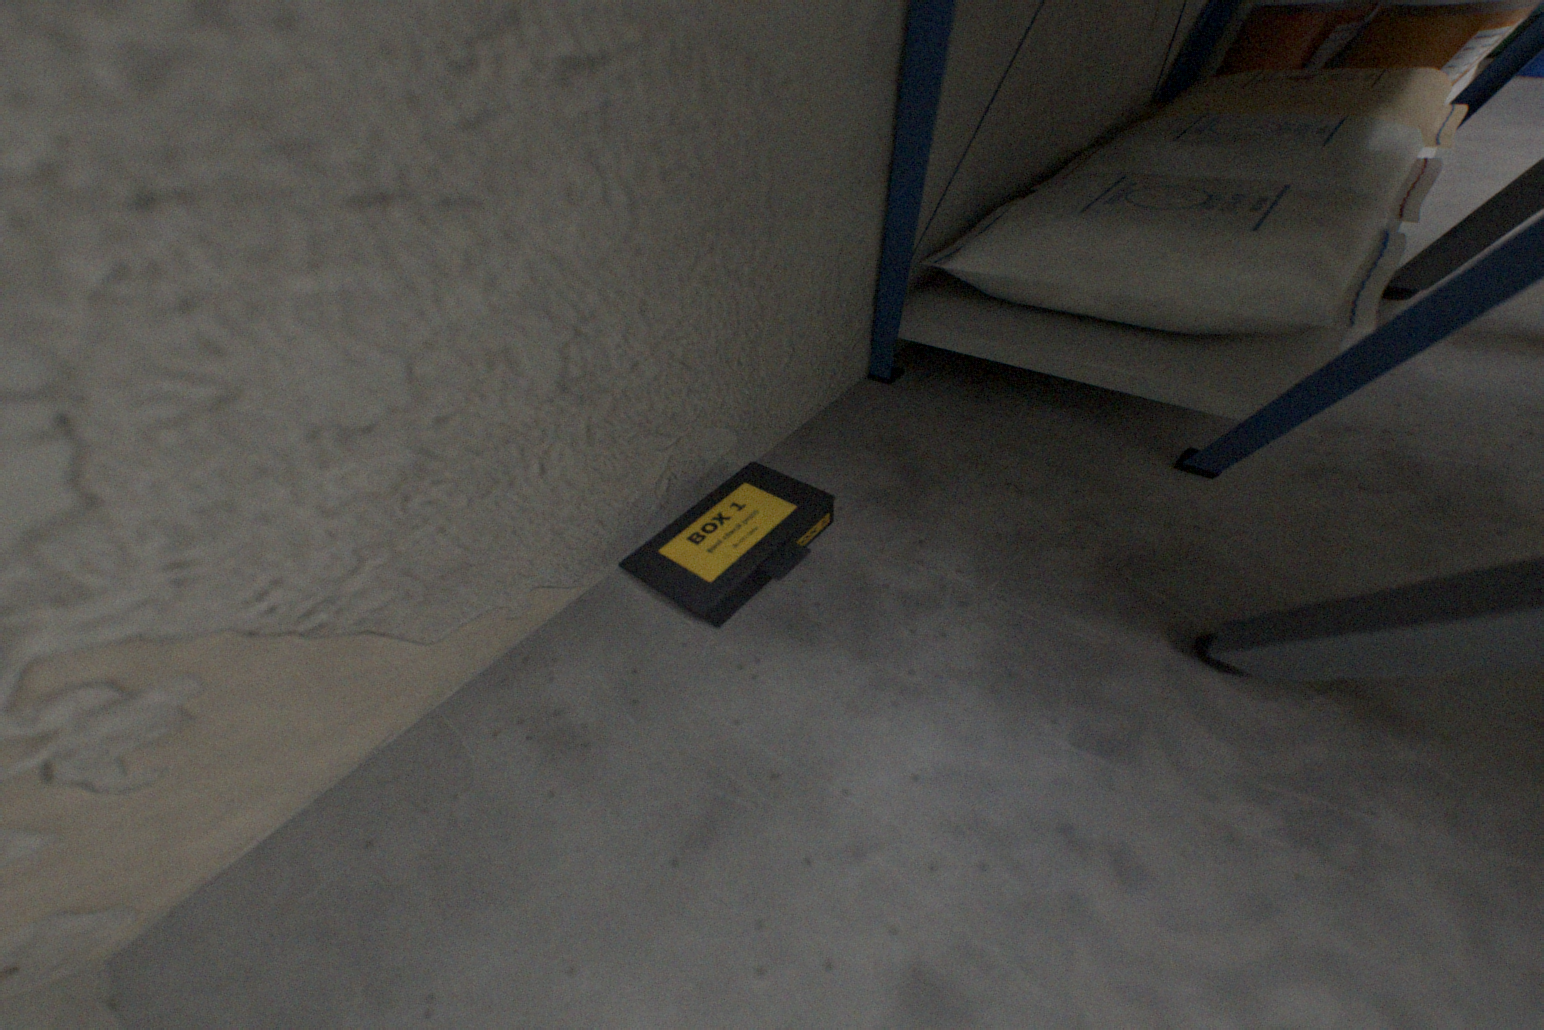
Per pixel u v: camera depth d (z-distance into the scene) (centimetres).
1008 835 31.4
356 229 18.5
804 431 59.6
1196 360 43.9
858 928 29.3
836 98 31.6
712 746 36.9
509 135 20.1
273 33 14.4
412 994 29.5
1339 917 27.4
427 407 24.8
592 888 32.0
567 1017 28.1
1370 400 52.9
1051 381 60.7
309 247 17.9
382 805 36.7
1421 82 58.1
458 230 20.9
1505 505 43.0
